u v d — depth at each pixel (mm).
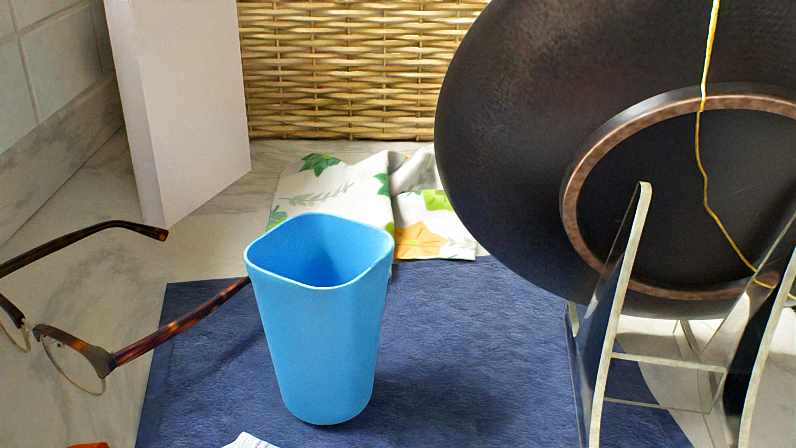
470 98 323
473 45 308
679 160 298
